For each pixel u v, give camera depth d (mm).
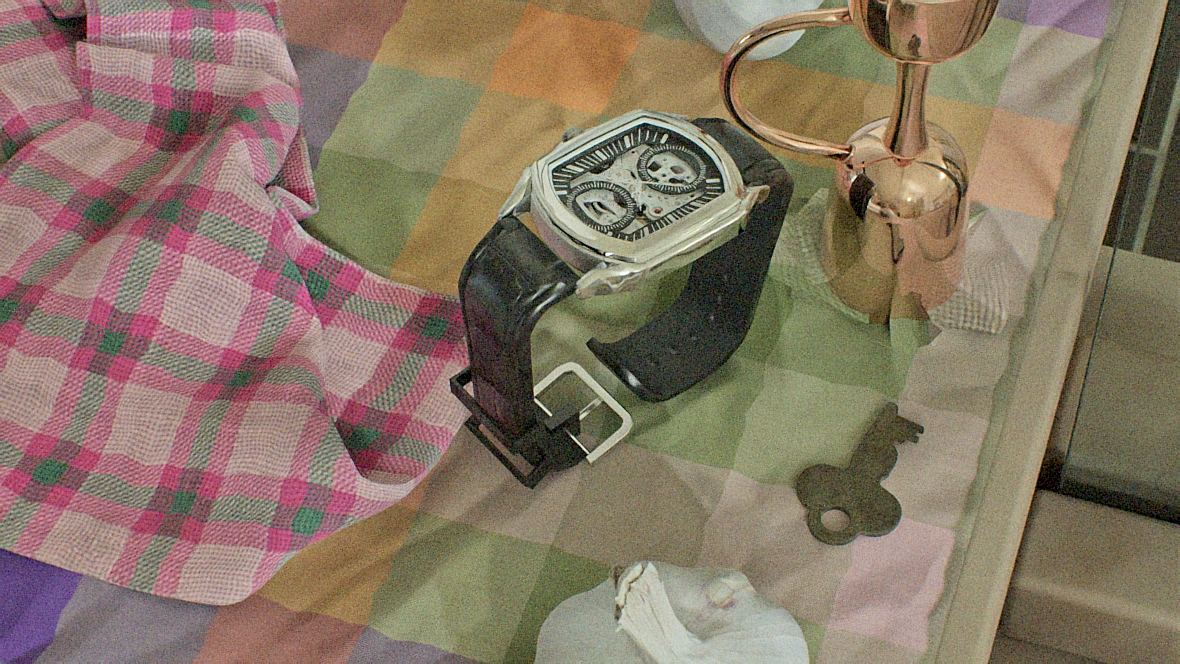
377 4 628
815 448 534
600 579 513
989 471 530
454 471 532
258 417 523
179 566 514
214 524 516
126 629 508
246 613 510
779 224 520
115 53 589
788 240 567
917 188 526
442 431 530
